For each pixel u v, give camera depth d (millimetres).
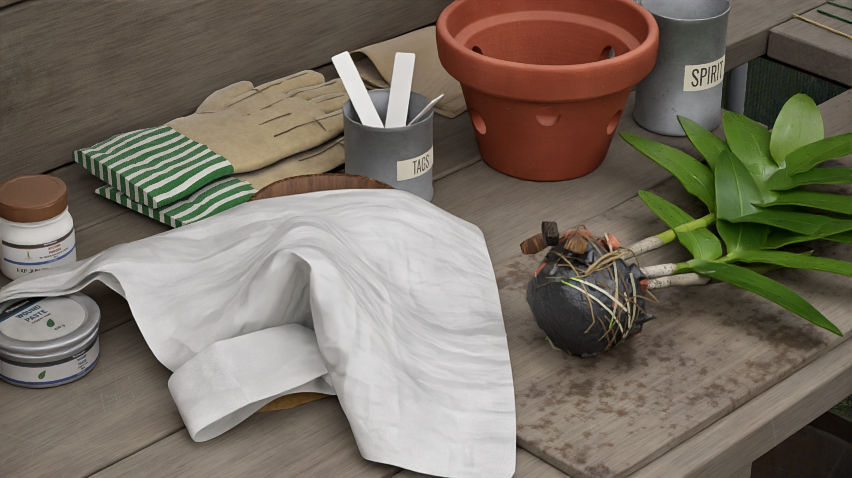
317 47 1699
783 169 1500
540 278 1263
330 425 1233
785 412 1255
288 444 1214
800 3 1855
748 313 1336
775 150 1520
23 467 1192
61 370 1264
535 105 1471
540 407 1235
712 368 1275
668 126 1596
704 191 1454
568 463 1182
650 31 1501
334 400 1258
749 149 1521
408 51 1701
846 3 1856
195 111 1622
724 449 1214
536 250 1285
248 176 1505
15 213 1359
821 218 1409
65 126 1528
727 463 1223
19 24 1461
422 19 1784
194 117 1556
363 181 1437
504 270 1387
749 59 1803
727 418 1241
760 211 1426
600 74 1448
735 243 1398
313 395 1257
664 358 1286
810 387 1273
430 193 1495
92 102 1539
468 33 1558
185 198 1470
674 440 1207
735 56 1784
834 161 1540
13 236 1370
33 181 1391
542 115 1603
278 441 1217
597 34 1572
